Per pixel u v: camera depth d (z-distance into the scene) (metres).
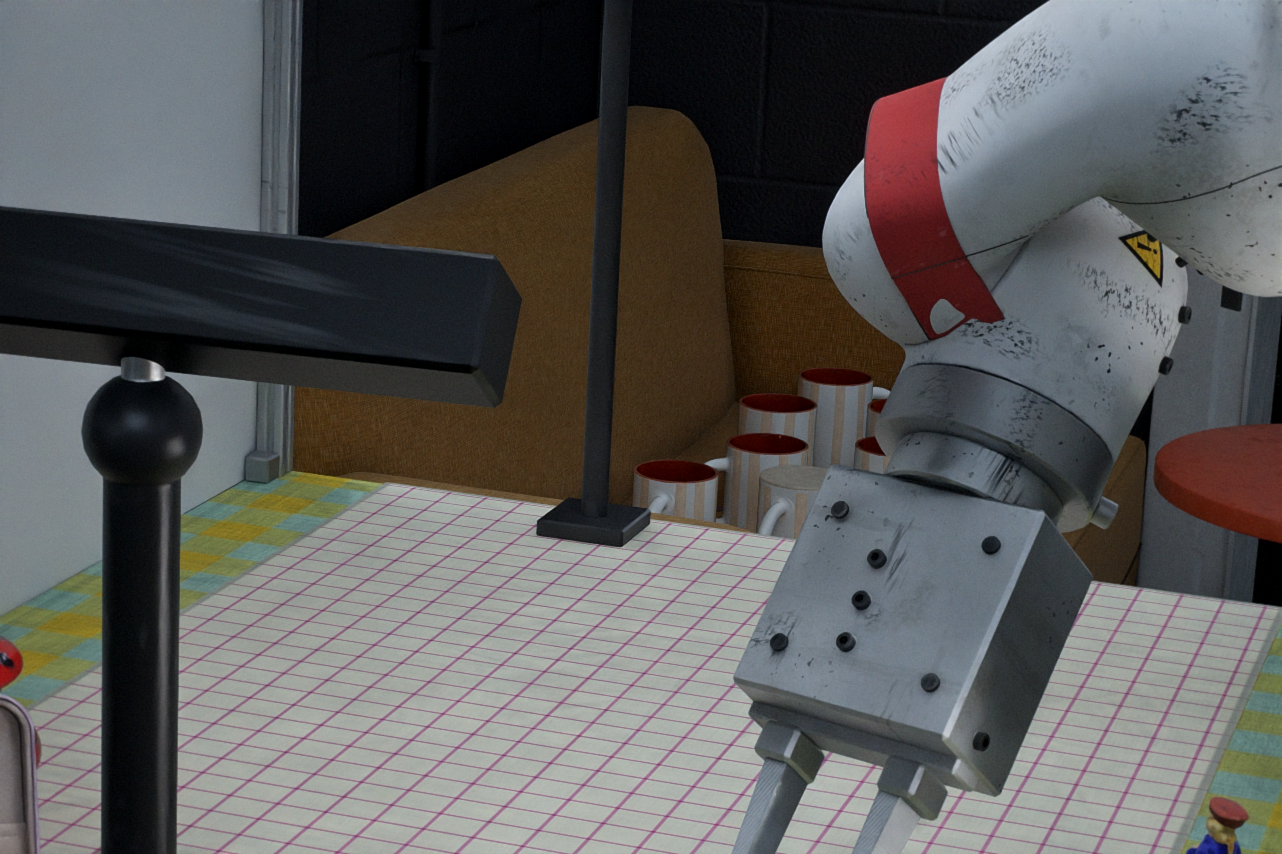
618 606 1.920
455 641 1.841
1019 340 1.012
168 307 0.699
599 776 1.641
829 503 1.031
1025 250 1.007
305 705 1.723
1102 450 1.020
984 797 1.638
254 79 2.088
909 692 0.980
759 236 4.003
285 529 2.045
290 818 1.564
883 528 1.016
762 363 3.874
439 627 1.864
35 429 1.857
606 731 1.707
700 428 3.717
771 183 3.982
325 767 1.634
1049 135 0.959
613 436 3.390
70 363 1.889
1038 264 1.009
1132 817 1.621
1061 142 0.958
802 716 1.013
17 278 0.708
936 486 1.016
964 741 0.976
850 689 0.991
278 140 2.111
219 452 2.109
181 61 1.981
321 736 1.678
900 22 3.884
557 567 1.991
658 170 3.651
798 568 1.023
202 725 1.685
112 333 0.701
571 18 3.890
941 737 0.968
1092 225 1.022
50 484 1.884
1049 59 0.964
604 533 2.041
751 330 3.871
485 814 1.582
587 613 1.904
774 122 3.962
